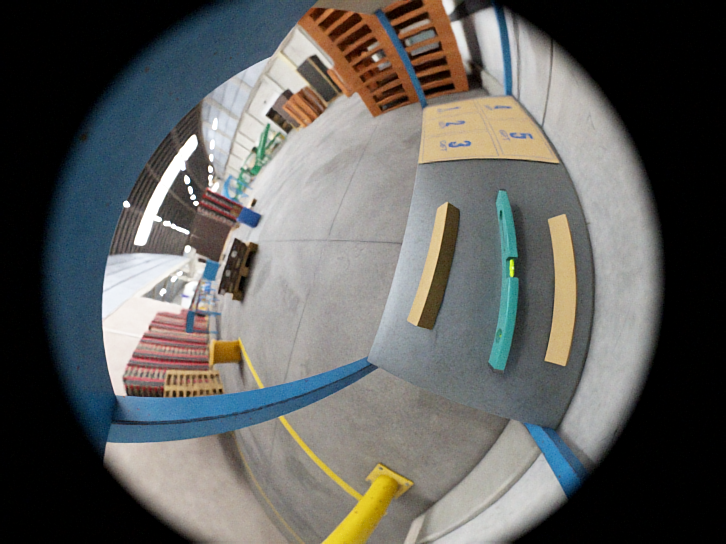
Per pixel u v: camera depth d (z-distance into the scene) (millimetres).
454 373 260
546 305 169
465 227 329
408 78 686
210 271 4936
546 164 169
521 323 200
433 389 273
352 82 859
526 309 199
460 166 363
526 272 214
